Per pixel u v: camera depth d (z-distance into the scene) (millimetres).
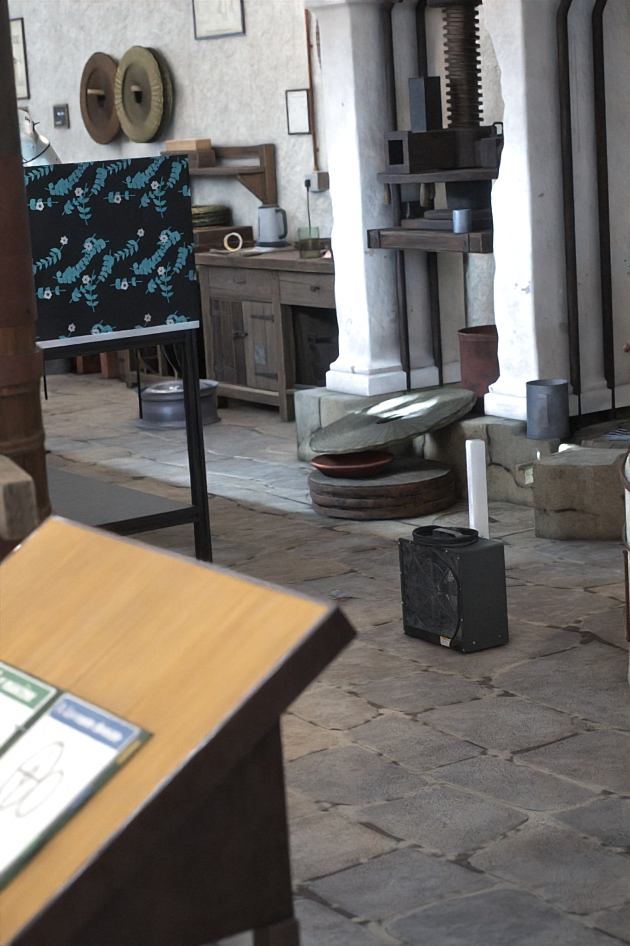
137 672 2451
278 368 9809
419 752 4757
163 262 6500
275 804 2333
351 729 4977
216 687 2324
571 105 7444
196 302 6594
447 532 5641
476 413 8027
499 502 7582
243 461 8801
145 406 9890
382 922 3801
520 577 6401
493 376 7953
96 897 2190
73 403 10900
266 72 10525
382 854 4143
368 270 8382
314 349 9638
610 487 6811
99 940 2221
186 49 11186
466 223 7758
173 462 8884
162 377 10986
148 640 2500
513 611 5990
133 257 6430
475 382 8000
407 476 7498
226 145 10985
